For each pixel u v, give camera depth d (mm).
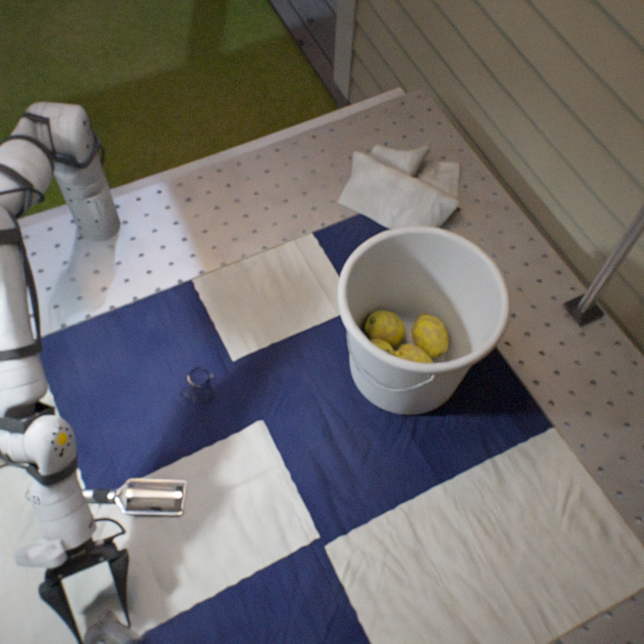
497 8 1749
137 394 1483
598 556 1356
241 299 1603
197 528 1355
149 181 1764
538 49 1671
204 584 1308
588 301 1565
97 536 1344
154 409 1468
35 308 1124
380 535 1358
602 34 1495
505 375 1529
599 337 1582
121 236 1677
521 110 1809
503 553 1350
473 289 1397
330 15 3223
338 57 2633
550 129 1725
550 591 1322
